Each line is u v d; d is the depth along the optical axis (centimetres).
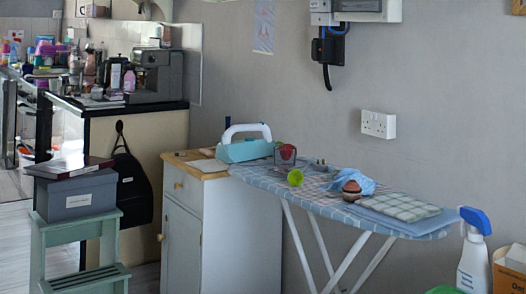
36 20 606.0
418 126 197.4
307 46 252.1
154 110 334.1
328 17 229.3
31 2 604.0
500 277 129.0
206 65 332.6
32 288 269.2
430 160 192.5
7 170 523.9
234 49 306.0
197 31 342.3
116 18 470.9
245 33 297.0
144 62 336.3
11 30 590.7
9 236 369.7
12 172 517.7
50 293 245.1
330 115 237.2
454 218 163.3
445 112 188.0
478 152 176.9
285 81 265.2
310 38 250.5
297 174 192.6
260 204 252.9
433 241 190.2
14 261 332.7
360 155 221.2
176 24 368.1
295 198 184.3
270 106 274.9
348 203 178.9
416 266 195.9
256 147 235.1
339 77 233.3
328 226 235.6
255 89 286.8
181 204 255.0
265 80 279.4
